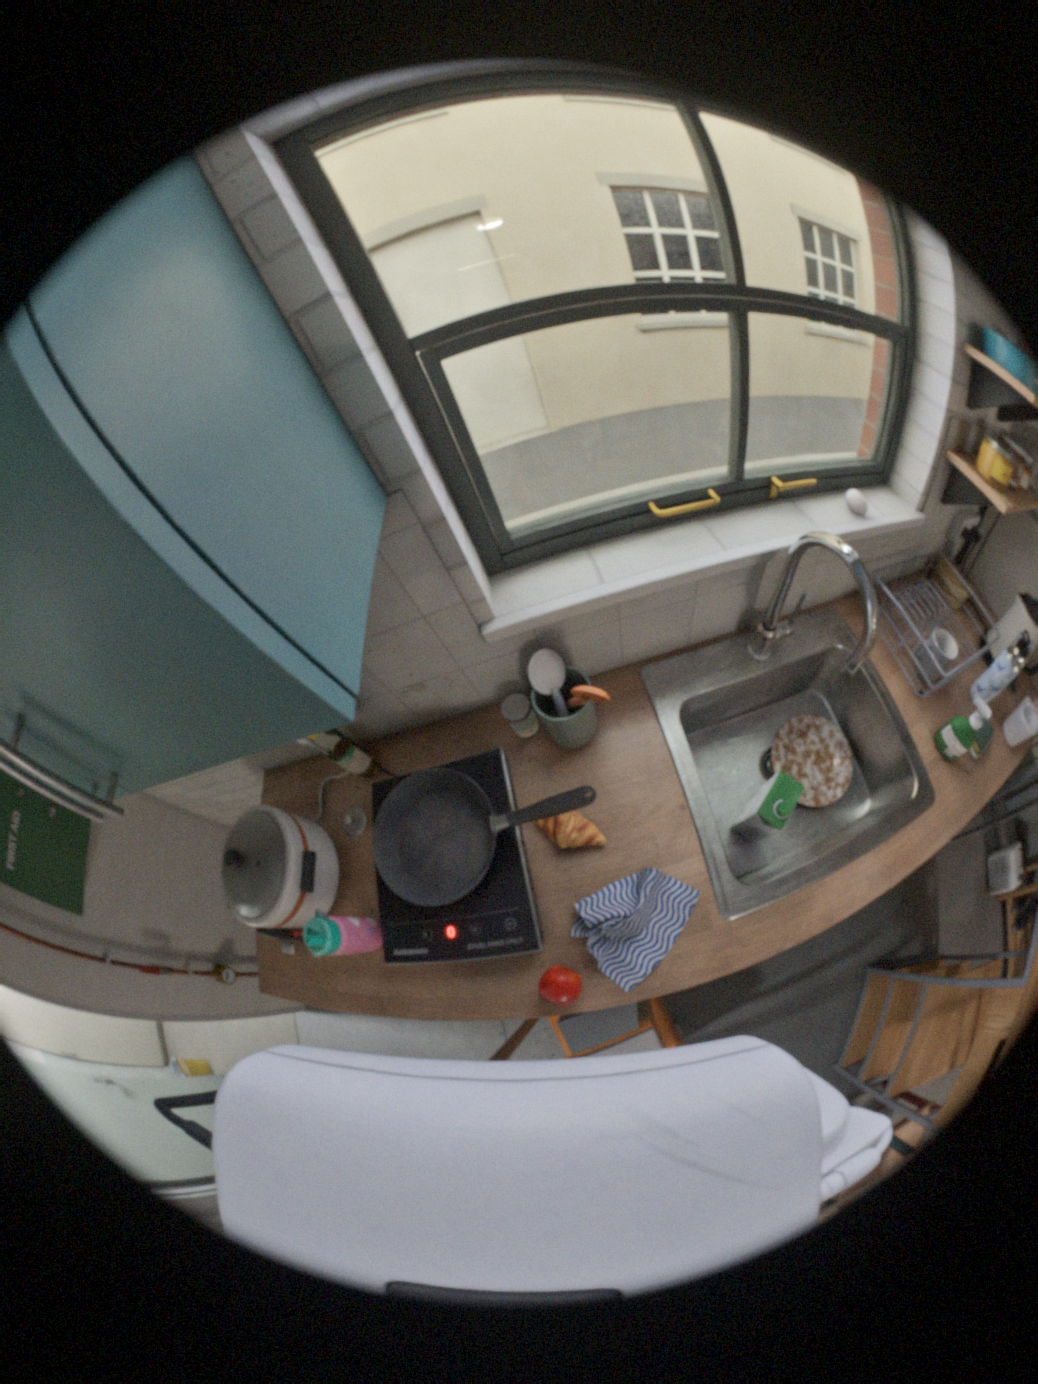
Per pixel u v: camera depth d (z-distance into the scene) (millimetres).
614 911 497
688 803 581
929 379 215
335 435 279
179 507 110
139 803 945
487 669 695
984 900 499
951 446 275
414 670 661
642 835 581
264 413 175
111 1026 734
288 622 181
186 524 115
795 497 552
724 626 697
